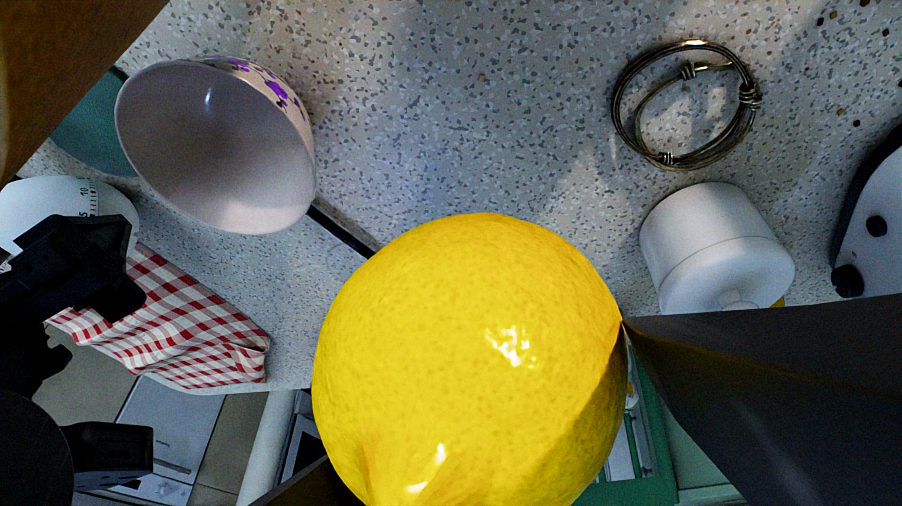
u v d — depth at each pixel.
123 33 0.056
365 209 0.258
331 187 0.245
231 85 0.185
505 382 0.050
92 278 0.150
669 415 0.848
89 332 0.412
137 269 0.320
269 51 0.181
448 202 0.252
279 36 0.176
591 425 0.053
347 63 0.186
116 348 0.452
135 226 0.244
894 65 0.165
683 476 0.755
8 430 0.096
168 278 0.327
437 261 0.061
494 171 0.232
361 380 0.055
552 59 0.181
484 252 0.062
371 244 0.283
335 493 0.068
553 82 0.190
